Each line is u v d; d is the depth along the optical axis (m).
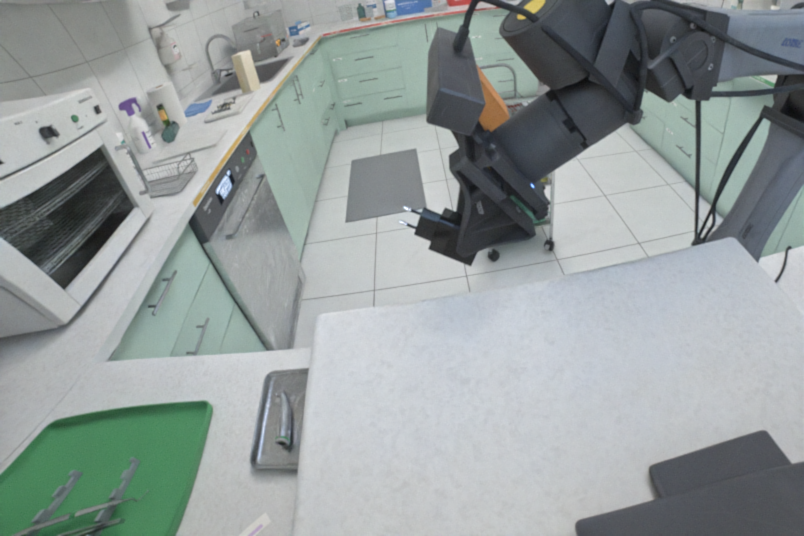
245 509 0.408
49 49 1.150
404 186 2.687
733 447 0.142
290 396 0.542
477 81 0.261
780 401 0.160
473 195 0.323
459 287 1.914
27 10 1.110
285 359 0.603
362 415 0.191
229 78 2.309
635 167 2.570
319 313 1.867
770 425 0.153
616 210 2.233
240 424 0.507
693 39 0.248
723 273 0.233
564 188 2.469
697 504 0.128
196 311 1.051
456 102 0.240
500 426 0.179
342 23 3.137
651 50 0.268
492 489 0.154
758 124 0.399
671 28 0.249
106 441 0.485
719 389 0.172
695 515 0.125
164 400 0.541
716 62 0.265
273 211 1.720
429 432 0.180
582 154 2.777
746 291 0.217
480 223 0.359
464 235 0.369
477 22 3.185
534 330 0.223
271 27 2.430
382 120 3.652
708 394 0.171
